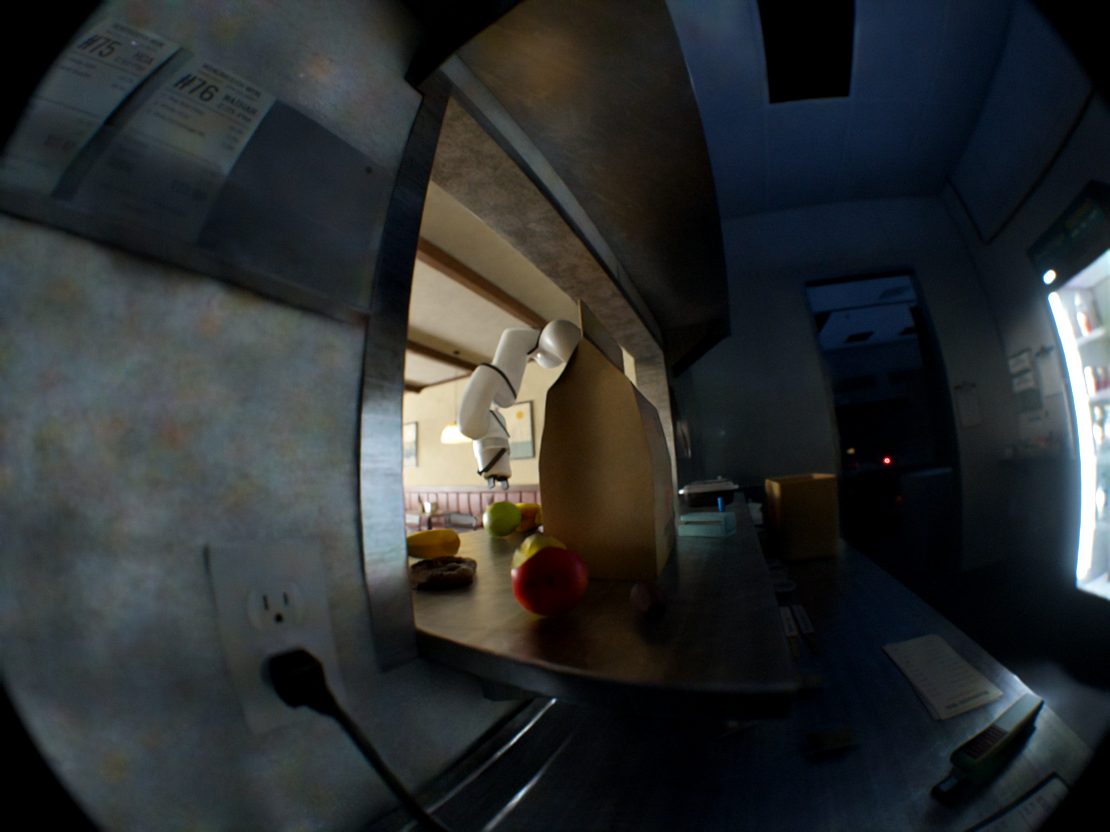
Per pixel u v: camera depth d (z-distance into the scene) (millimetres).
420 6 232
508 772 218
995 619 847
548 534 374
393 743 170
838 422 6566
